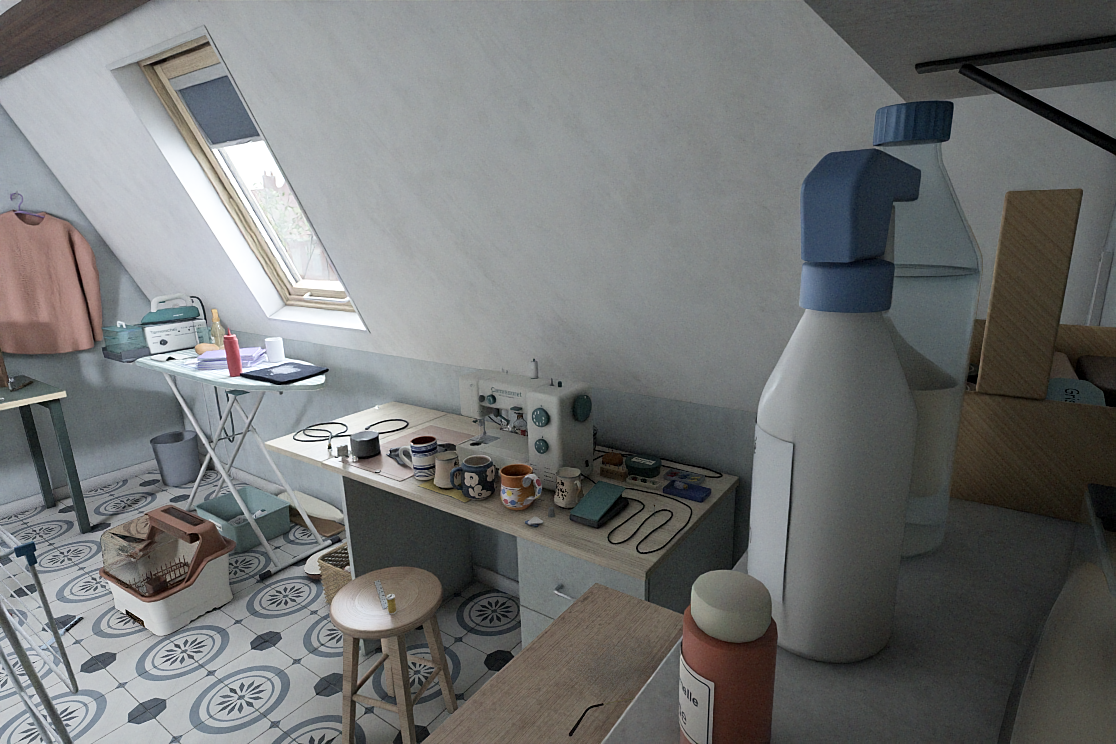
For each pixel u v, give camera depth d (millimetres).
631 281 1699
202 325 3257
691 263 1559
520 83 1493
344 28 1671
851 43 404
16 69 2822
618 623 948
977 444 400
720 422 1831
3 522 3302
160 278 3496
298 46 1803
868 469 242
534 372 1846
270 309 3065
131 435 3828
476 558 2630
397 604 1720
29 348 3300
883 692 251
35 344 3324
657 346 1801
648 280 1666
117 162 2875
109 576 2453
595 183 1560
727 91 1254
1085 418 365
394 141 1840
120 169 2904
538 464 1748
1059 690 179
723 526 1783
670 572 1492
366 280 2393
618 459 1907
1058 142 1028
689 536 1567
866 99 1135
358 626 1632
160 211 2960
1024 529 374
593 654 883
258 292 3005
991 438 395
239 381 2491
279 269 3005
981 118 1063
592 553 1428
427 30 1537
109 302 3645
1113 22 373
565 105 1467
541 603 1592
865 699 248
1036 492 388
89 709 1996
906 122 307
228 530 2924
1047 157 1049
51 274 3350
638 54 1301
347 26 1662
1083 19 365
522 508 1638
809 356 250
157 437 3747
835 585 256
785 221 1361
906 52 432
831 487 246
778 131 1250
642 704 249
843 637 261
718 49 1213
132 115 2539
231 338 2526
